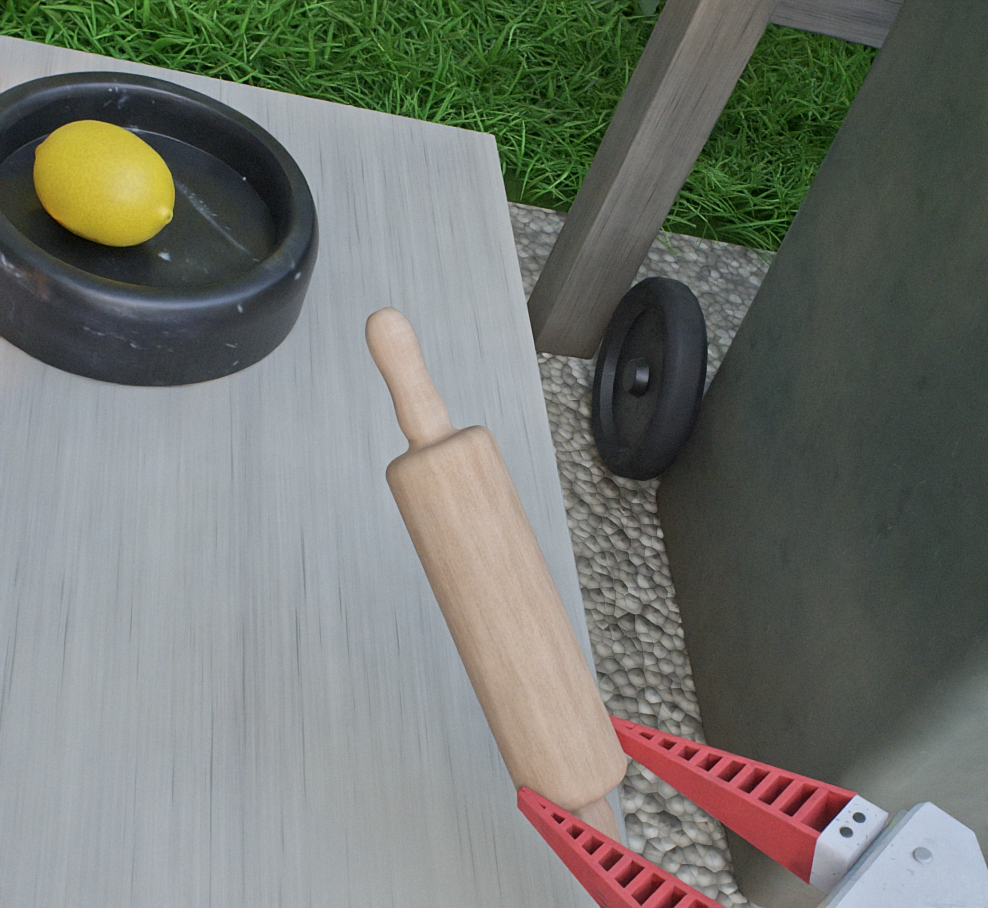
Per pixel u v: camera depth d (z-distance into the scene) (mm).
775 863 1189
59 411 666
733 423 1347
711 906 478
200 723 587
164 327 665
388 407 734
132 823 551
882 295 1115
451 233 839
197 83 854
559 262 1554
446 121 1769
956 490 993
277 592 640
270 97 867
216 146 770
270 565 649
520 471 735
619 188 1442
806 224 1249
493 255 839
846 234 1180
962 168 1028
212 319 674
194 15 1714
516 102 1825
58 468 646
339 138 863
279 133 848
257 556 649
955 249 1026
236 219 749
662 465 1418
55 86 732
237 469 678
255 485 675
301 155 842
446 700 632
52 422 661
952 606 983
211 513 657
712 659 1335
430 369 762
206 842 556
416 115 1737
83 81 742
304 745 596
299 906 551
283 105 866
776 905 1228
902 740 1032
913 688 1017
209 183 760
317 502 680
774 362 1279
